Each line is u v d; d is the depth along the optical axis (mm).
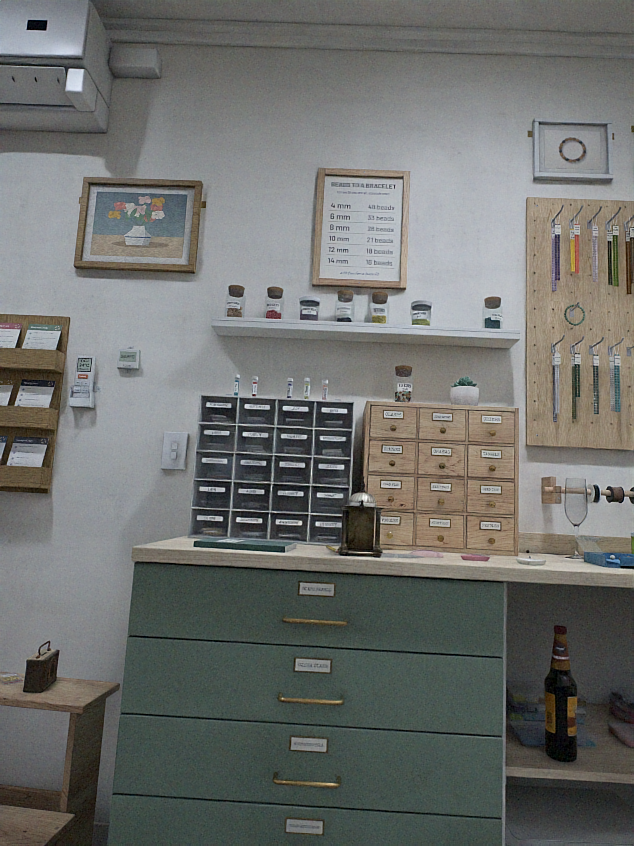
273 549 1276
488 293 1836
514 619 1681
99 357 1829
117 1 1886
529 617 1681
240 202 1896
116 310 1850
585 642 1669
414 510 1553
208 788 1175
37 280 1869
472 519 1545
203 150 1925
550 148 1892
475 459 1567
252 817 1166
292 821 1162
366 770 1175
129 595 1722
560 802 1445
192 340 1831
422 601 1221
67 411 1806
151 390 1810
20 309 1856
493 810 1160
